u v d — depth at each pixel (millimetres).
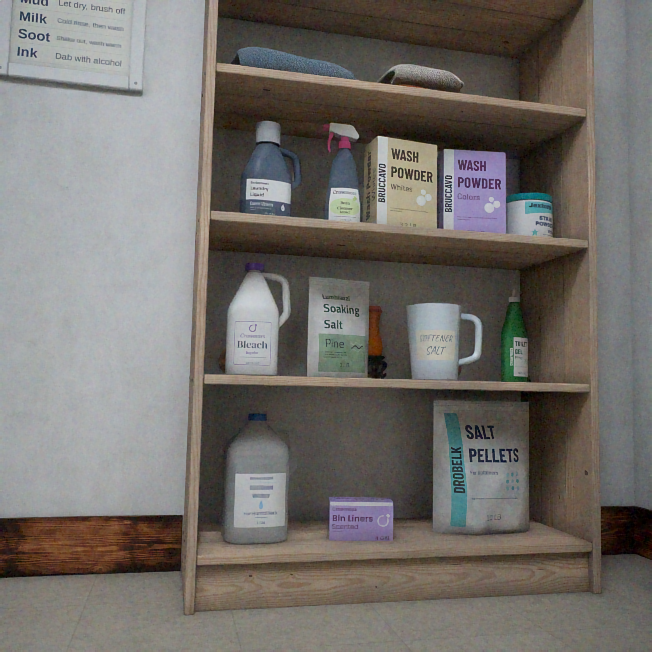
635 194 2087
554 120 1733
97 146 1767
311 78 1549
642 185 2057
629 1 2155
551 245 1654
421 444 1896
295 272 1857
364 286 1723
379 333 1813
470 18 1845
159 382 1751
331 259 1883
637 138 2089
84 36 1775
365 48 1960
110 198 1763
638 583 1694
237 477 1519
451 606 1482
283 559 1443
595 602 1533
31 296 1699
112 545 1679
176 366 1764
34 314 1697
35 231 1715
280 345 1830
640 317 2041
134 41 1793
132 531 1692
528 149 1945
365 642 1262
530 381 1919
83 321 1722
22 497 1655
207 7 1591
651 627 1378
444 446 1694
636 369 2048
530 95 1988
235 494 1516
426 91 1612
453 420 1718
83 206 1746
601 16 2152
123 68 1791
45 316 1703
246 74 1517
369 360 1782
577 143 1740
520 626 1366
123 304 1748
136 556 1689
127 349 1740
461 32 1918
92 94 1776
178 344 1770
